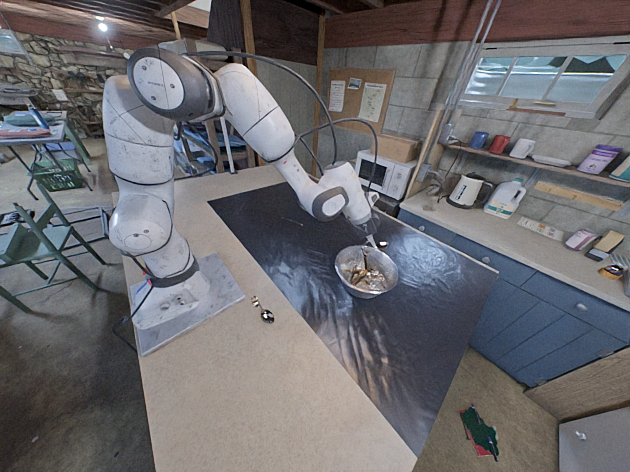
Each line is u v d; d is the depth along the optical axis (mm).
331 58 2044
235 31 1603
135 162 408
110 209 2541
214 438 441
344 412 494
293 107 2143
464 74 1438
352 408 501
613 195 1113
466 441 1094
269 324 654
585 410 1088
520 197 1288
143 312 588
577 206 1218
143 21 3018
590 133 1093
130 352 1299
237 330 631
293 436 453
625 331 879
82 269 1784
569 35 1056
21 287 1604
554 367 1118
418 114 1654
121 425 1037
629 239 1128
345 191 546
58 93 4466
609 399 1001
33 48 4068
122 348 1314
